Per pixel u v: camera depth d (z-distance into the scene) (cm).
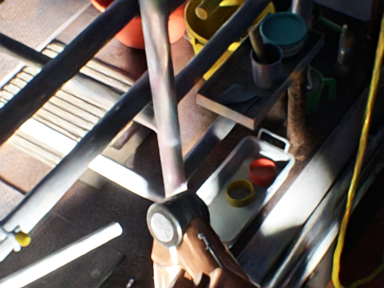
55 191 157.7
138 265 229.2
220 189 242.4
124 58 278.3
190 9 260.5
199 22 267.2
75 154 161.5
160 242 168.7
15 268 228.8
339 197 274.7
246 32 273.4
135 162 251.1
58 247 232.1
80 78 185.8
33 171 251.4
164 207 164.6
